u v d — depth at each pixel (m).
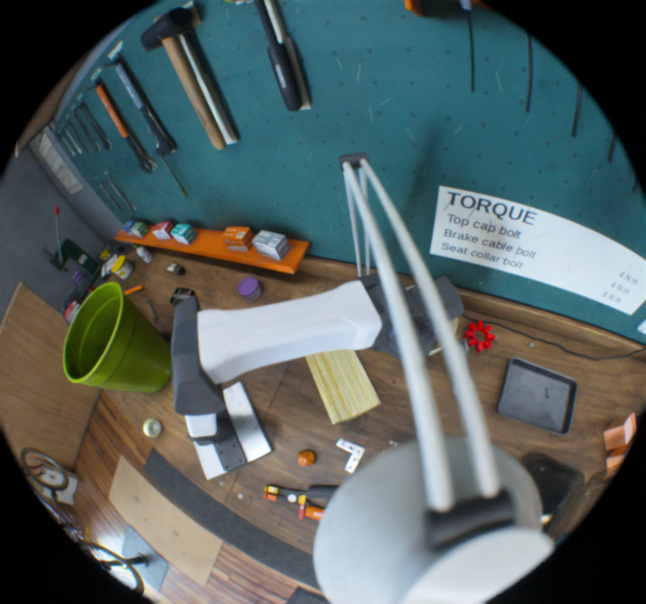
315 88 0.297
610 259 0.258
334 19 0.188
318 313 0.254
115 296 0.610
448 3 0.113
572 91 0.116
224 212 0.675
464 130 0.266
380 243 0.151
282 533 0.421
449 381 0.529
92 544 0.546
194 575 0.883
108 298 0.608
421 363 0.099
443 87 0.227
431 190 0.380
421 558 0.052
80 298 1.303
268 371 0.644
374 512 0.099
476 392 0.498
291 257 0.633
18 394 0.948
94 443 1.539
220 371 0.228
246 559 0.969
